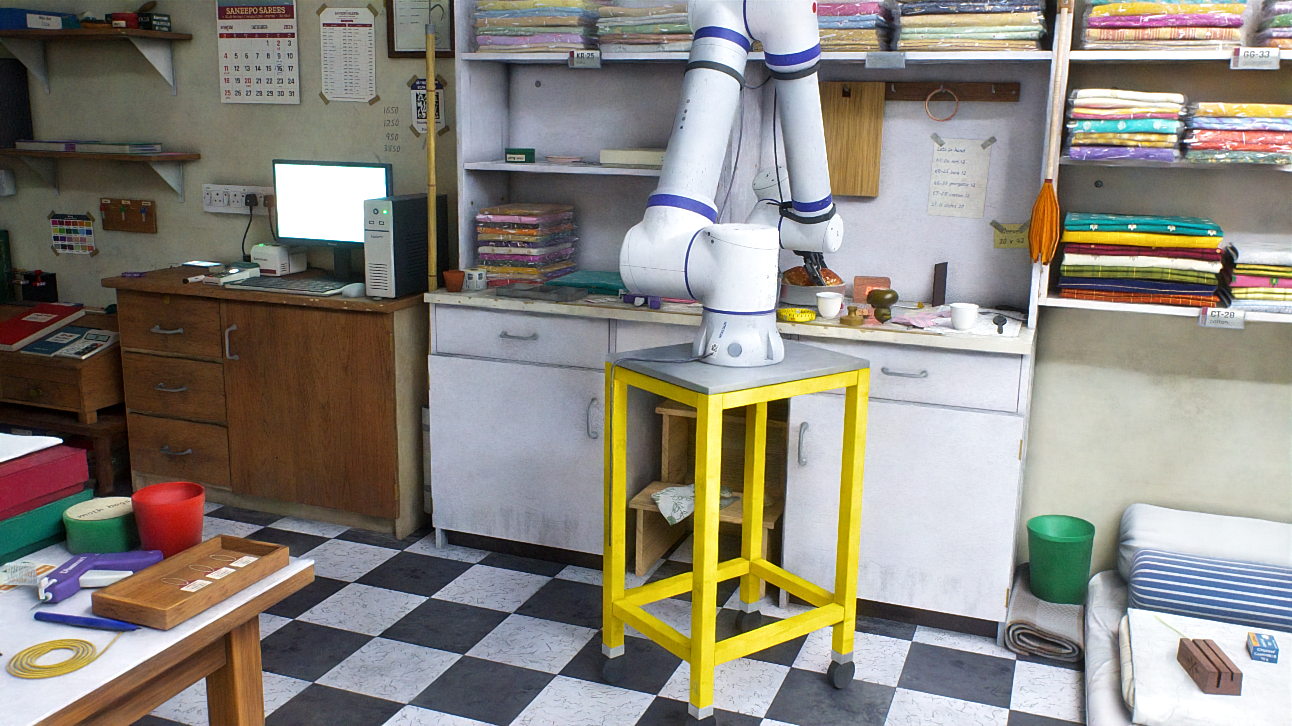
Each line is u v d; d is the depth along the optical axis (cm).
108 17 384.6
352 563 324.9
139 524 142.2
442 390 323.3
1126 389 302.7
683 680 261.3
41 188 429.3
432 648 274.7
